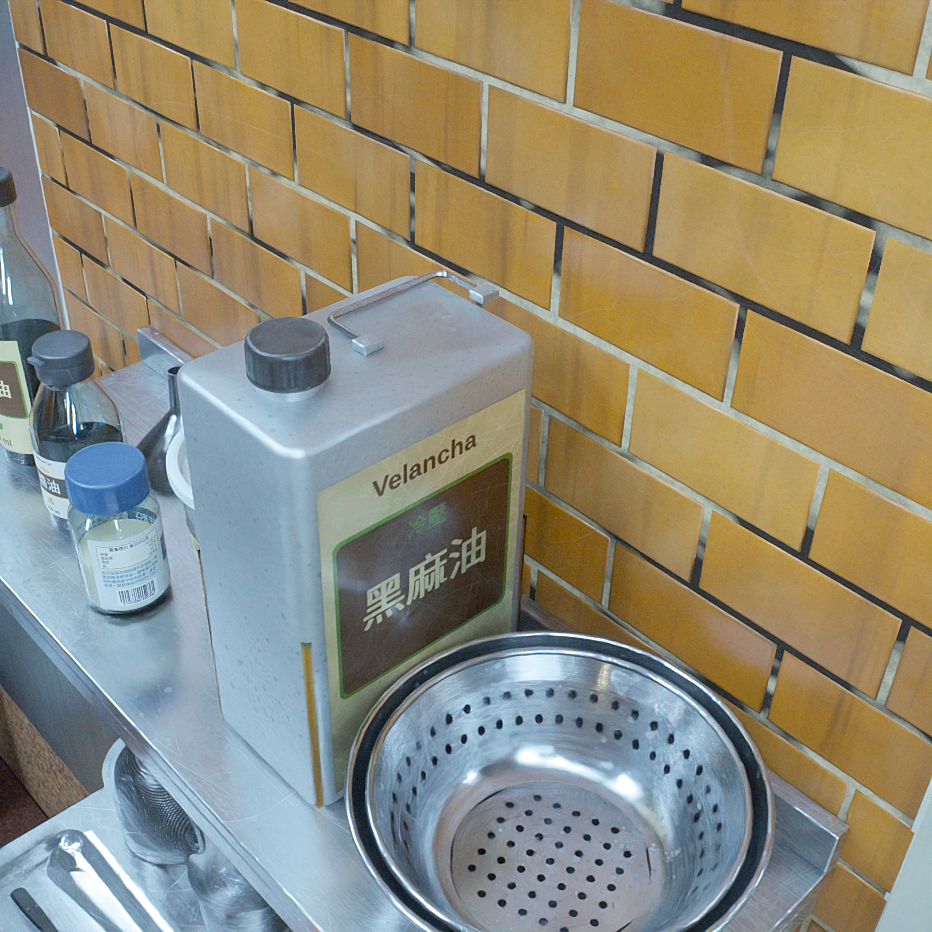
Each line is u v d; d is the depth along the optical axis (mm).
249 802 638
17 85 993
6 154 1069
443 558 603
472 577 629
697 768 621
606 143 542
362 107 662
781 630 581
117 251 973
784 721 605
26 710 1912
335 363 556
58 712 1754
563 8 529
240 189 793
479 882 596
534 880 597
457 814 628
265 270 810
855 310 480
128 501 707
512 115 579
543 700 648
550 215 589
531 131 574
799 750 606
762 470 550
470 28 577
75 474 705
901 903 626
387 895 517
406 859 573
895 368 477
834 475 520
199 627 744
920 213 441
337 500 527
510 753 652
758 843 550
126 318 1012
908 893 626
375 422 523
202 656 724
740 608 597
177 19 769
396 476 548
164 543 751
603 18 515
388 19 618
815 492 533
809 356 505
